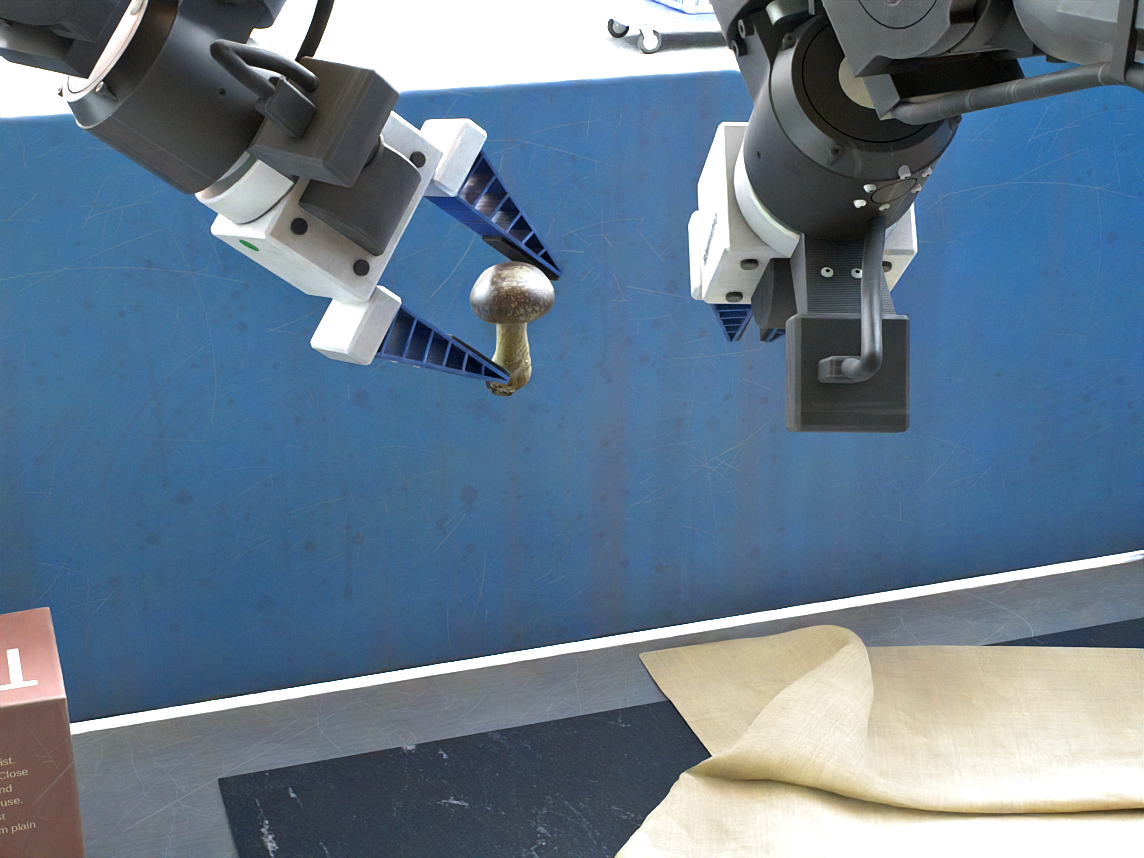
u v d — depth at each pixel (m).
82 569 0.900
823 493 1.023
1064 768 0.880
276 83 0.560
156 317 0.867
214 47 0.540
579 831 0.844
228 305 0.876
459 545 0.962
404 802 0.867
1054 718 0.934
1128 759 0.890
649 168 0.919
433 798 0.870
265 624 0.943
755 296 0.625
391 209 0.639
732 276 0.614
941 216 0.983
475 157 0.684
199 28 0.603
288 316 0.887
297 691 0.994
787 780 0.862
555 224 0.914
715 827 0.837
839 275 0.564
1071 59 0.451
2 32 0.596
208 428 0.895
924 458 1.037
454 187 0.680
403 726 0.936
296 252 0.636
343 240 0.646
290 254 0.637
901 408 0.553
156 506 0.901
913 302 0.997
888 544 1.050
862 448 1.021
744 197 0.589
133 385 0.875
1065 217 1.008
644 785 0.880
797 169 0.541
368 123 0.571
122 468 0.888
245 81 0.549
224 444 0.900
